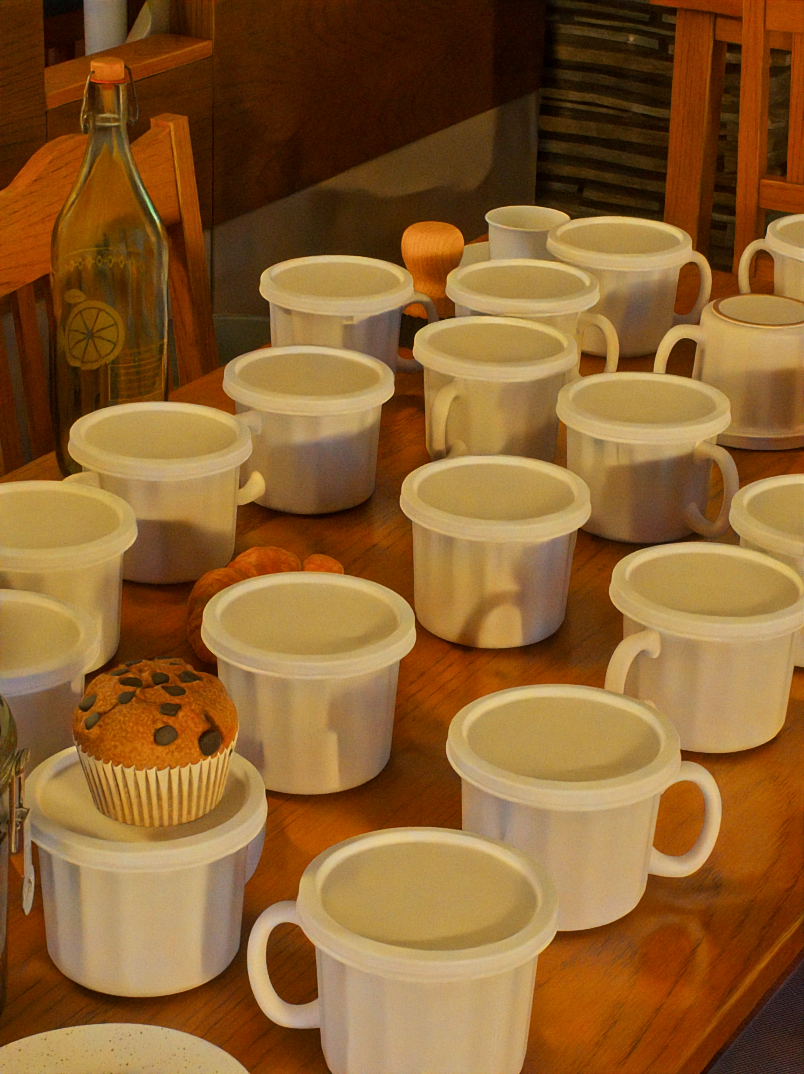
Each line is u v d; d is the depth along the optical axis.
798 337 2.050
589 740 1.410
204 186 3.860
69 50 5.365
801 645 1.699
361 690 1.508
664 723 1.420
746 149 3.587
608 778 1.371
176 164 2.570
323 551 1.864
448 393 1.948
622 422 1.844
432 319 2.168
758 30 3.499
